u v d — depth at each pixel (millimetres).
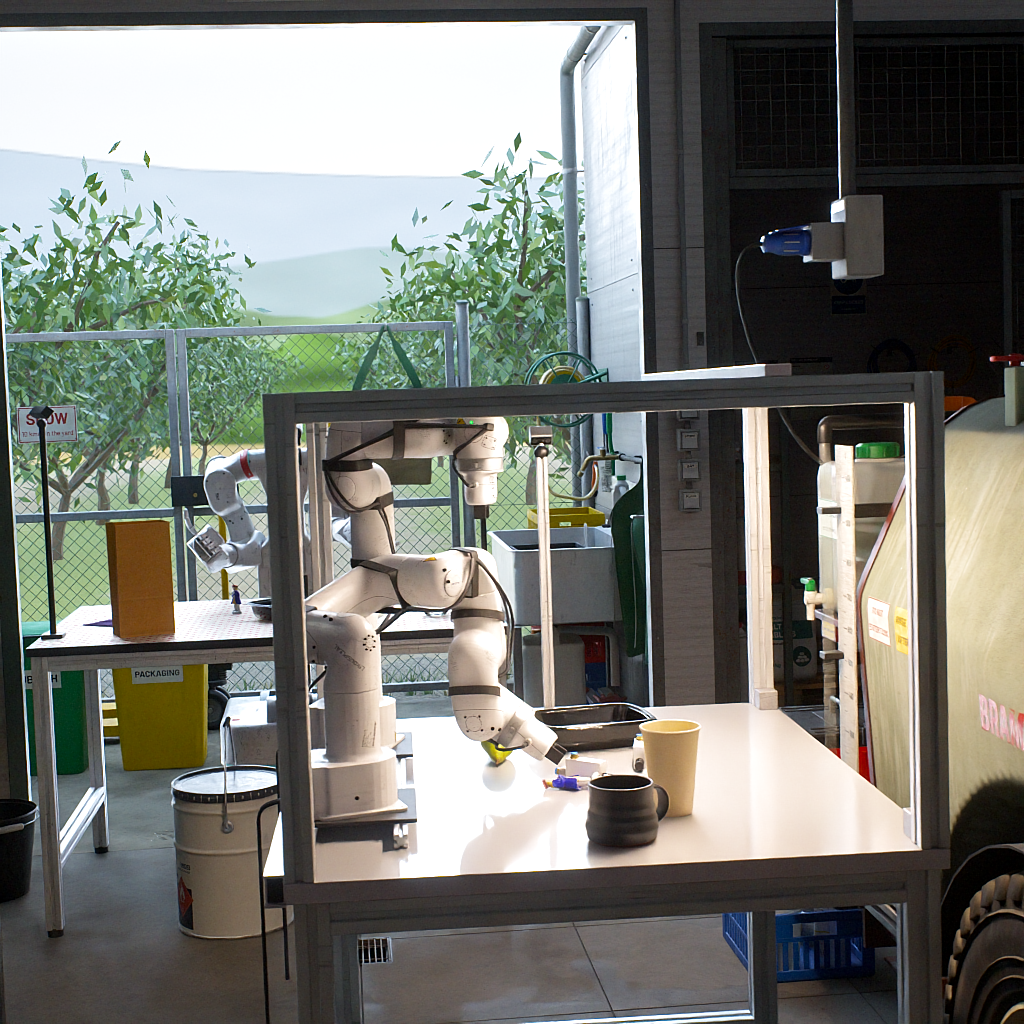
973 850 2535
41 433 4452
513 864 2099
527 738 2500
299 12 5058
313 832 2070
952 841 2547
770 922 3089
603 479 6892
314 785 2249
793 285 7626
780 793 2416
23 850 4738
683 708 3077
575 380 7127
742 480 7663
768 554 3053
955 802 2501
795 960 3871
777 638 7015
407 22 5095
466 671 2457
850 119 3094
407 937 4289
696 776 2539
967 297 7718
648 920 4361
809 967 3954
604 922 4356
